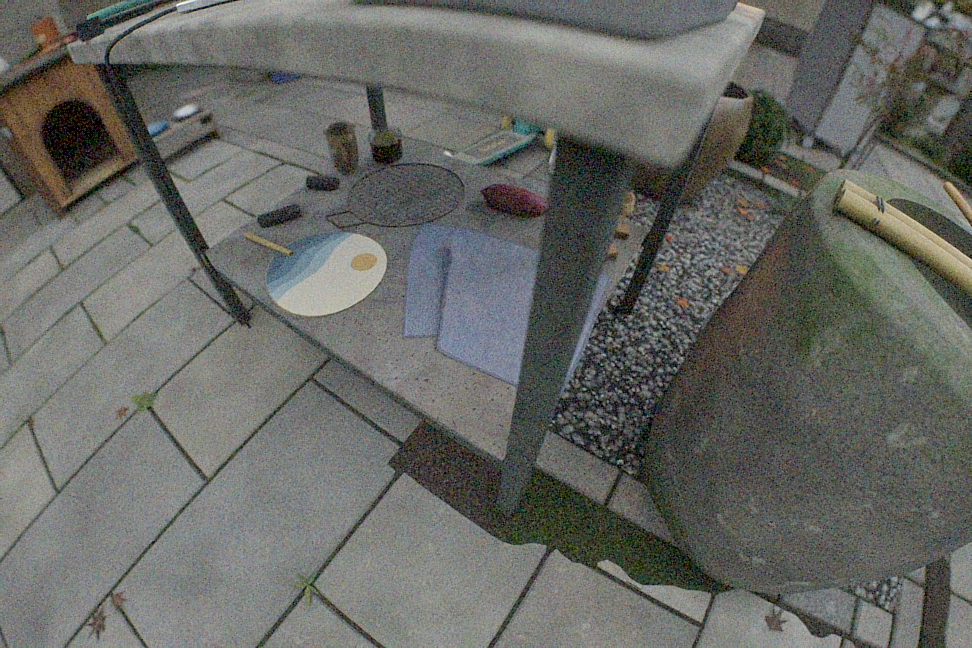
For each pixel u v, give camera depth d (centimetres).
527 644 53.8
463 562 61.5
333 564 59.9
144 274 101.0
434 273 68.2
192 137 146.2
